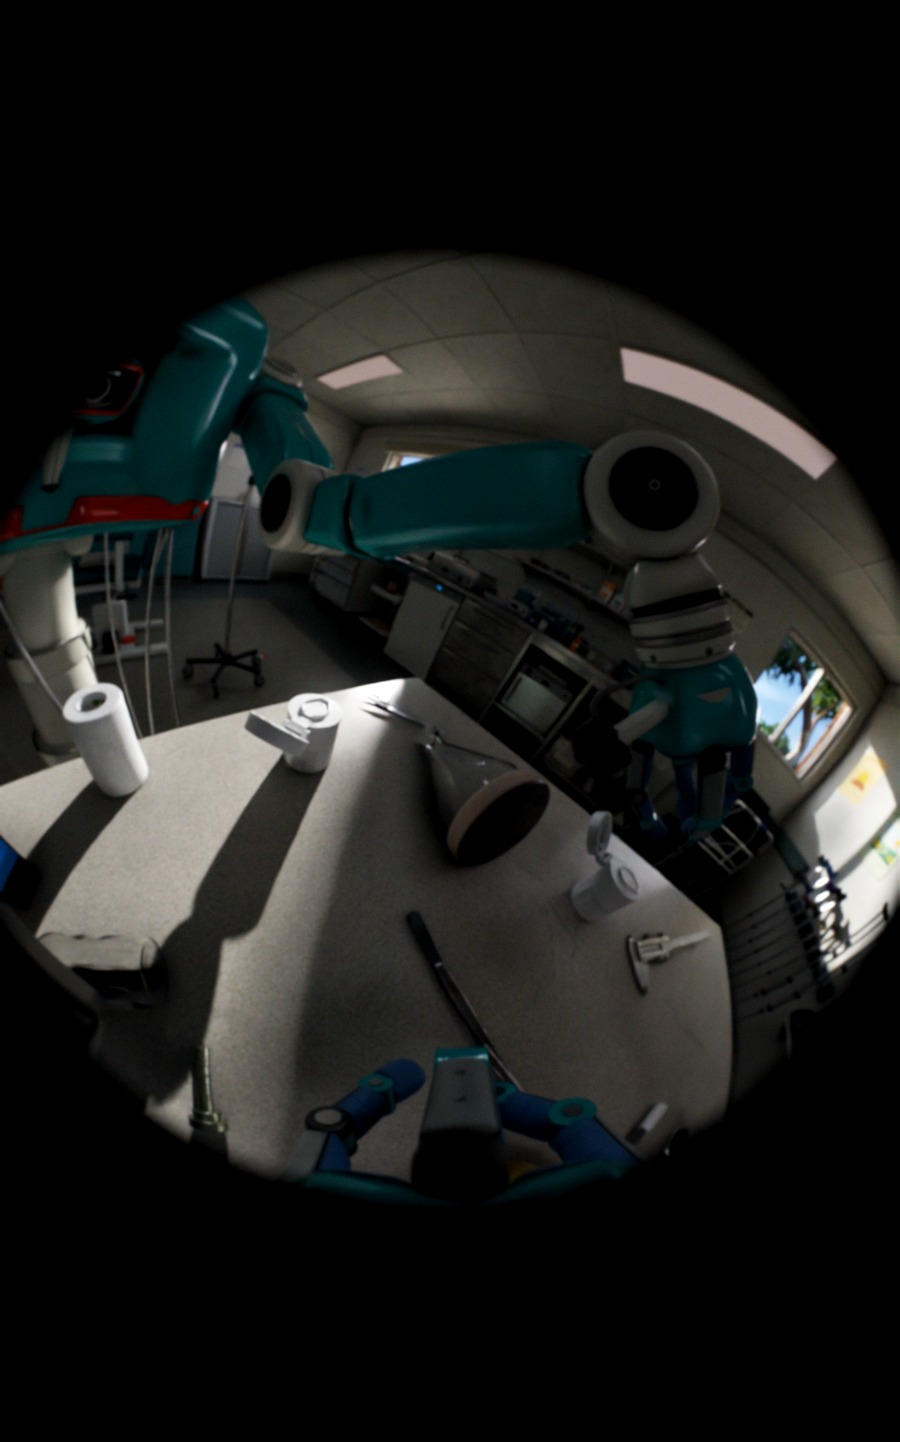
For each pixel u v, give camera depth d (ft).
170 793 0.487
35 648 0.328
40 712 0.413
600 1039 0.380
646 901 0.867
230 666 4.720
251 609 7.135
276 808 0.621
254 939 0.372
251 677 4.777
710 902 4.894
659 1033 0.387
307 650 6.563
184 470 0.468
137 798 0.423
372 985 0.399
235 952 0.334
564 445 0.275
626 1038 0.381
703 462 0.174
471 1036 0.360
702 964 0.636
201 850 0.443
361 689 1.244
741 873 4.216
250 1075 0.170
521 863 0.820
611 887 0.647
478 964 0.509
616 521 0.290
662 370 1.212
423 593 6.823
